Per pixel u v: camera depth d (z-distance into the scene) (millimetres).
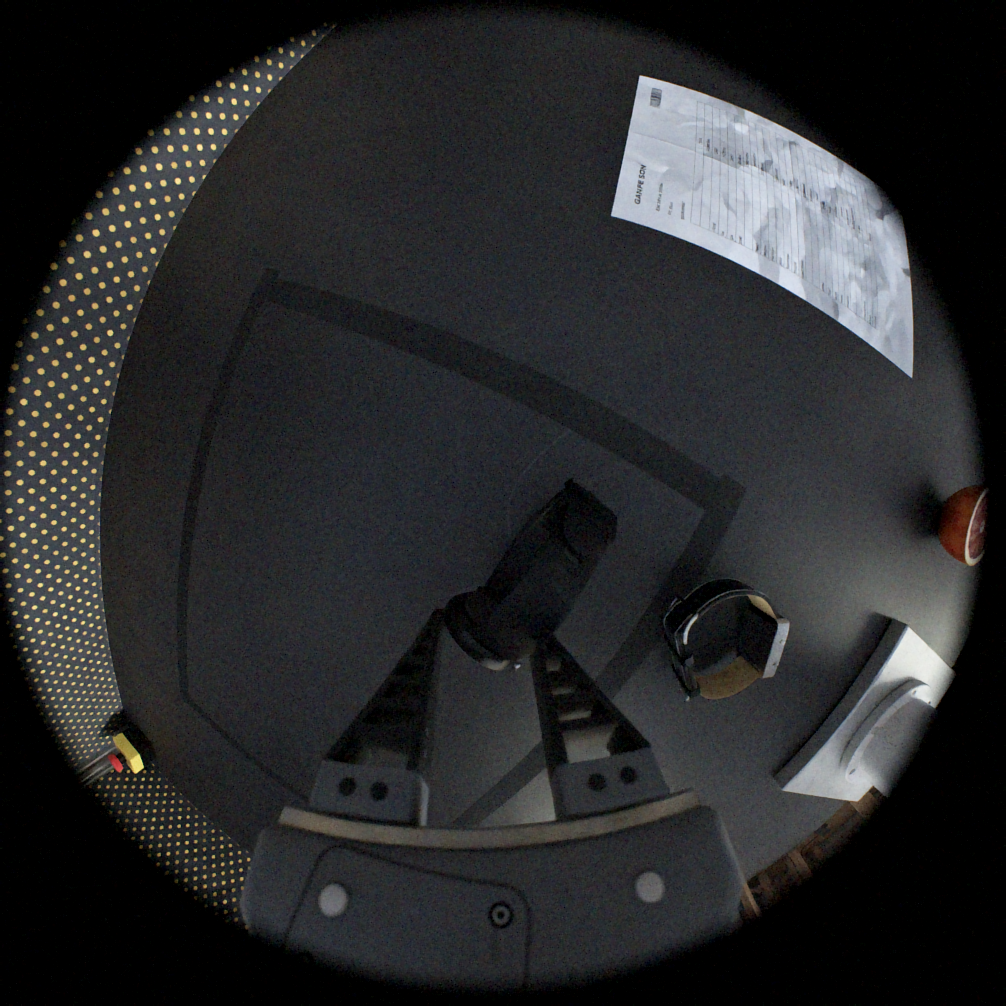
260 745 222
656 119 118
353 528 175
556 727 65
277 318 171
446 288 154
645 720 161
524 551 160
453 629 107
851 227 102
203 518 197
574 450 154
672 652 142
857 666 133
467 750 181
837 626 135
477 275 151
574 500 98
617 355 146
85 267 123
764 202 115
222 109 133
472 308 154
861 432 122
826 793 126
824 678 139
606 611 159
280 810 239
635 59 108
